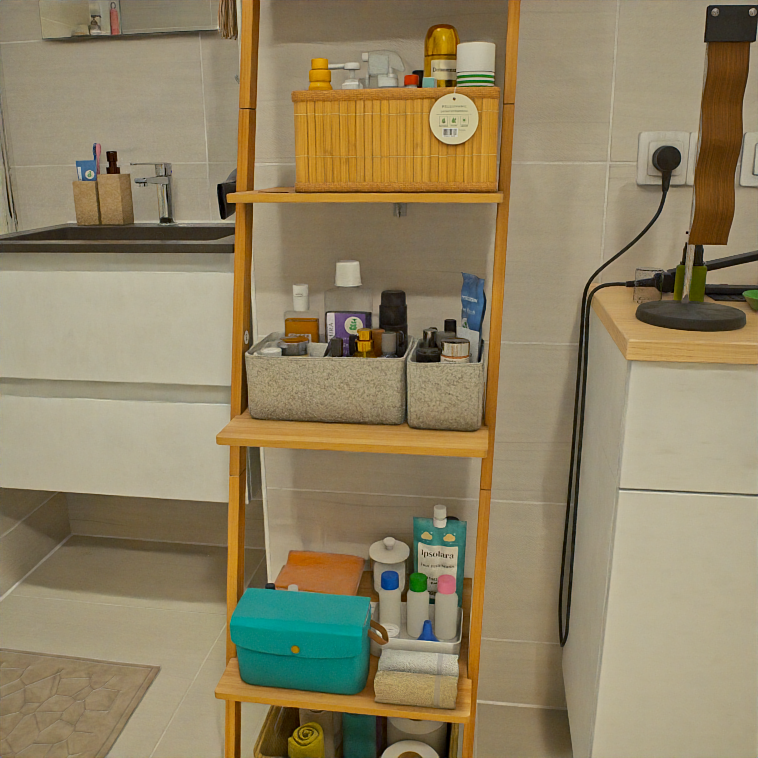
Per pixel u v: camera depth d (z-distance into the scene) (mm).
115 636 1726
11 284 1499
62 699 1501
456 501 1391
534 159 1201
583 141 1182
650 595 964
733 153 844
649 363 879
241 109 1110
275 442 1057
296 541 1465
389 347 1136
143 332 1486
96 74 1804
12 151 1886
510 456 1351
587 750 1077
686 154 1156
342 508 1430
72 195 1901
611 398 1004
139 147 1841
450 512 1400
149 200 1876
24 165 1898
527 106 1179
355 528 1438
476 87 978
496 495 1376
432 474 1383
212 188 1844
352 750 1275
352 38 1188
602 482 1053
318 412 1115
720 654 974
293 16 1191
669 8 1109
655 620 973
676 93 1142
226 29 1225
